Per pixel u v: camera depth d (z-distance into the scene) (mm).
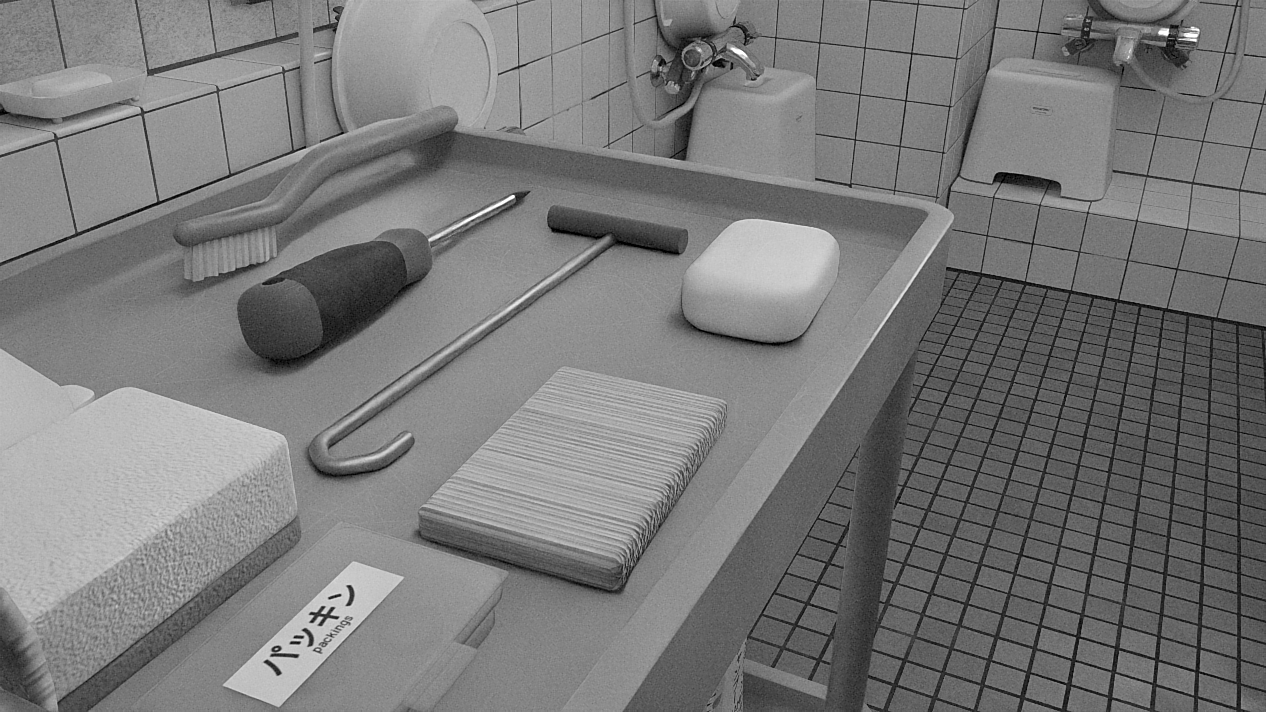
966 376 2075
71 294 470
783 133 2197
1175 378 2081
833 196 548
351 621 268
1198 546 1611
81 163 1016
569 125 1851
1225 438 1887
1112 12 2351
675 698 273
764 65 2433
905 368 530
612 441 355
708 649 291
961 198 2459
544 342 443
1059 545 1612
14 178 957
